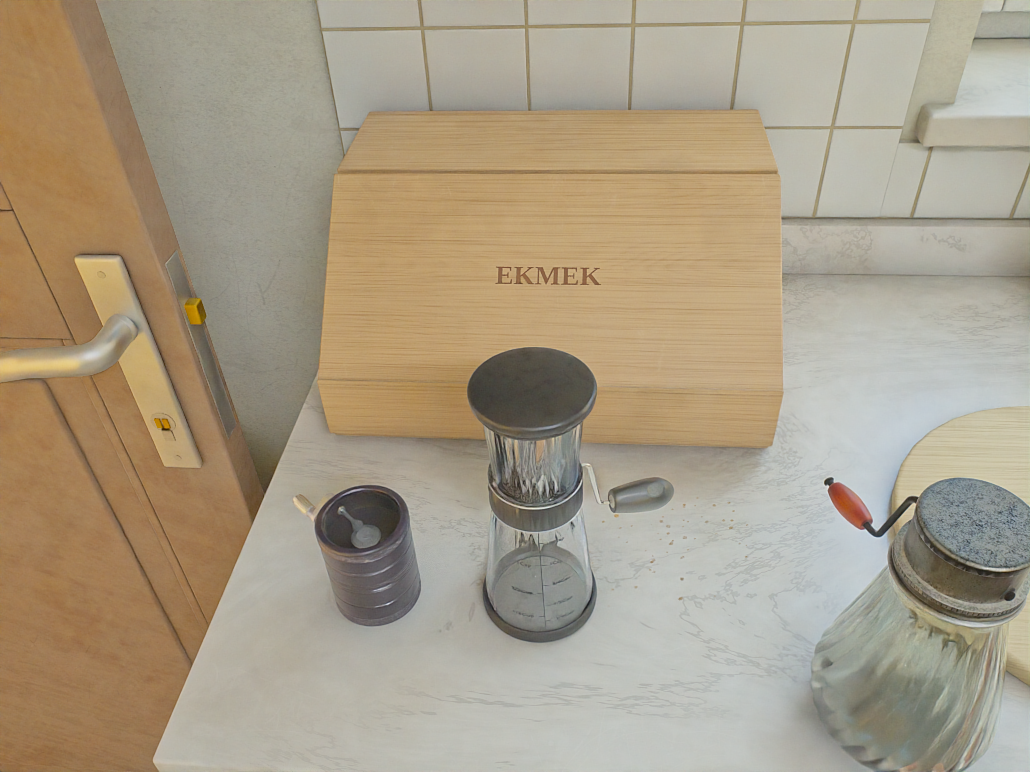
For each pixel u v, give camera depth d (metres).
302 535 0.667
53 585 0.954
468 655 0.579
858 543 0.639
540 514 0.514
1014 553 0.397
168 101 0.882
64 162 0.604
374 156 0.756
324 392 0.707
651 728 0.533
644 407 0.687
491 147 0.760
